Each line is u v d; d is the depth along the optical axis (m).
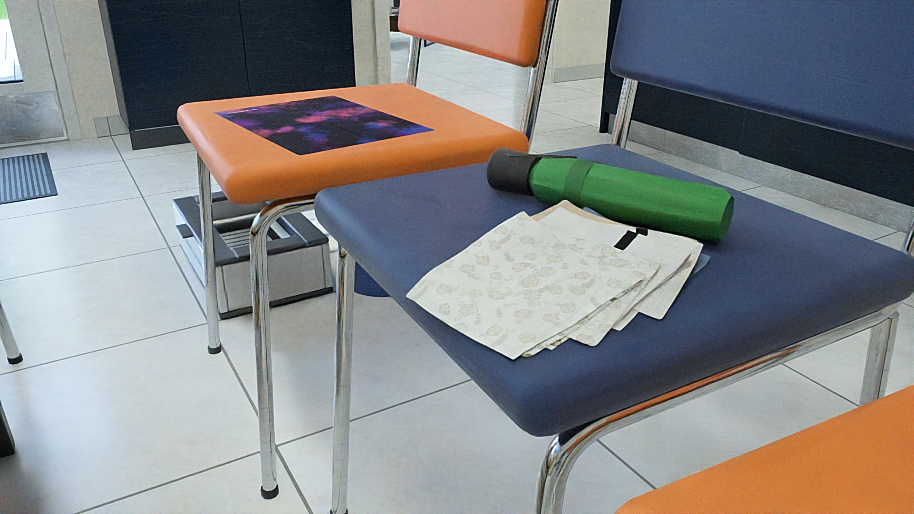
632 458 1.075
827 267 0.579
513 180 0.705
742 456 0.371
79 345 1.362
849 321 0.595
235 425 1.142
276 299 1.497
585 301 0.501
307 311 1.492
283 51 2.715
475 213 0.688
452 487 1.017
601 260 0.547
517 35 0.931
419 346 1.367
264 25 2.642
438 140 0.933
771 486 0.346
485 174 0.801
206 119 1.037
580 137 2.801
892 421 0.393
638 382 0.458
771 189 2.235
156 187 2.224
